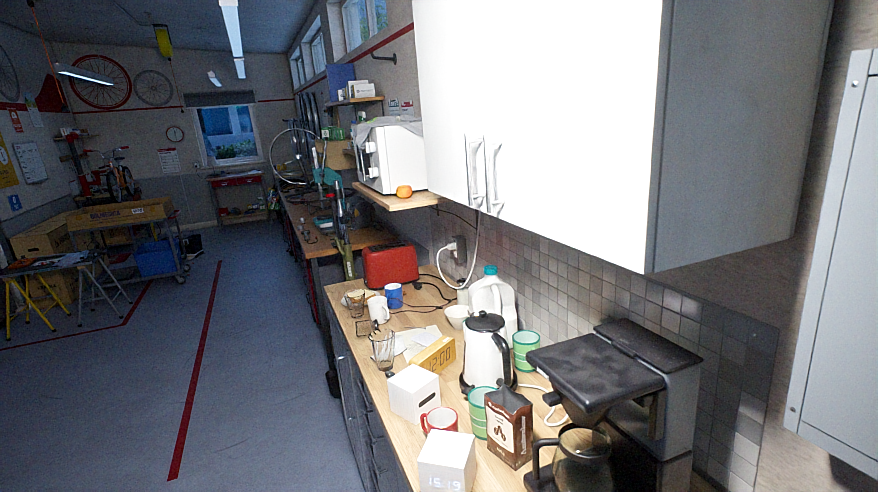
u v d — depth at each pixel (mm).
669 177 631
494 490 1034
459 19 1049
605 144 685
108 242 6790
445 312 1797
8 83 5354
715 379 962
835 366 651
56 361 3768
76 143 6993
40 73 6252
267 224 8027
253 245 6753
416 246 2810
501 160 986
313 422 2753
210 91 7673
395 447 1190
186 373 3417
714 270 919
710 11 584
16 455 2697
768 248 812
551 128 801
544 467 1035
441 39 1159
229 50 7579
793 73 667
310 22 4990
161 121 7529
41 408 3137
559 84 760
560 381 832
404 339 1738
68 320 4577
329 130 4006
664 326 1064
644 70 596
